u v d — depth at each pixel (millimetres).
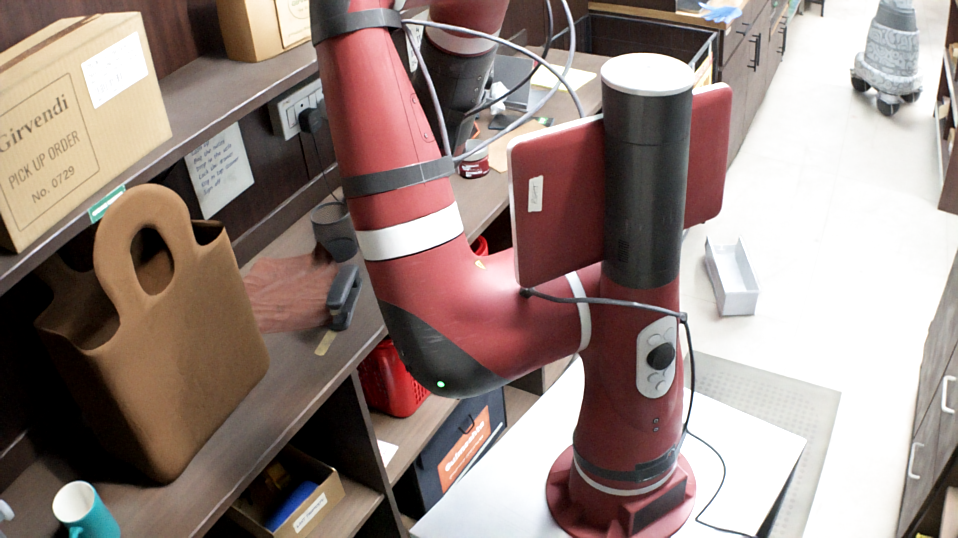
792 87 4146
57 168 803
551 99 2024
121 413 946
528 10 2353
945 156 3210
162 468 1030
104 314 1063
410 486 1810
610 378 818
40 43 833
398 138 696
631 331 760
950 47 3437
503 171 1717
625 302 710
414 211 713
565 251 718
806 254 2851
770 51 3751
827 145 3560
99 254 867
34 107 745
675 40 2676
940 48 4804
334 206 1663
